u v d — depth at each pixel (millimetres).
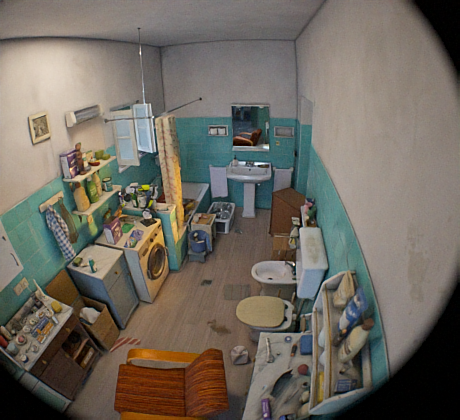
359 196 1026
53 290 1794
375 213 816
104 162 2398
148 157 3781
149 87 3648
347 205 1208
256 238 3738
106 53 2500
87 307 2165
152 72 3689
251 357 1901
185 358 1592
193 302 2667
